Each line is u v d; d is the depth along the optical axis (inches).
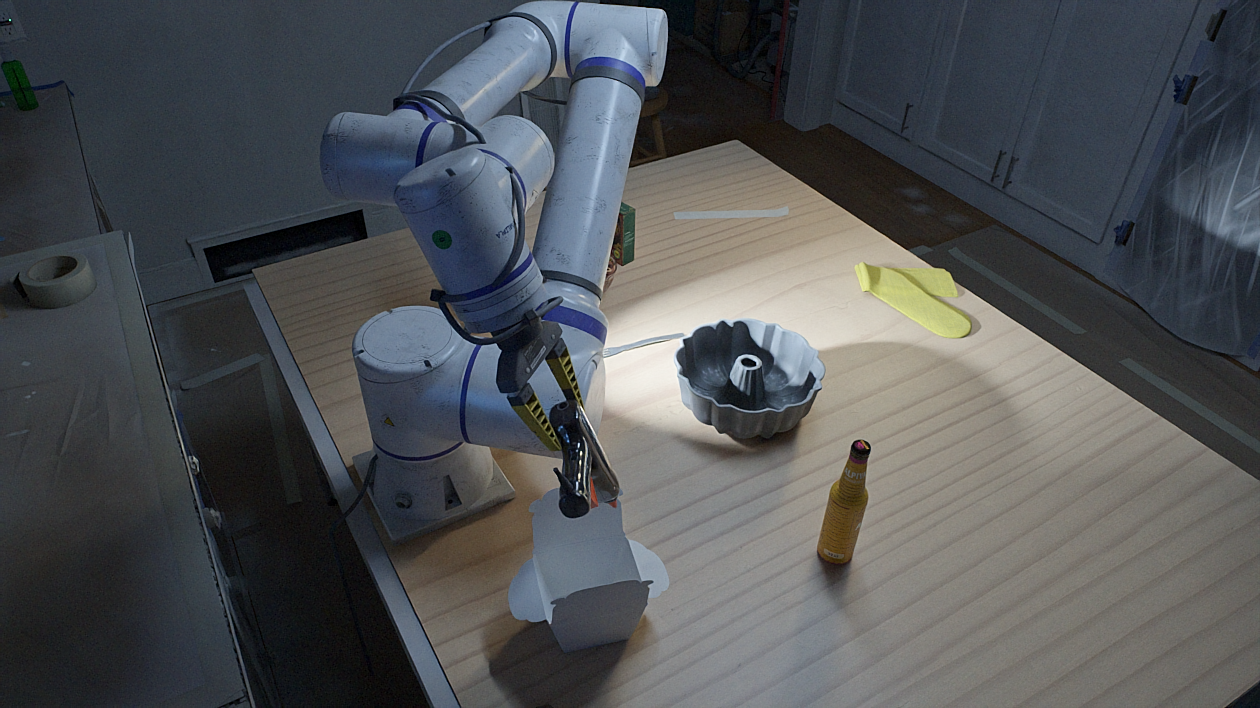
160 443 50.62
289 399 107.10
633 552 49.00
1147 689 46.82
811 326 70.92
